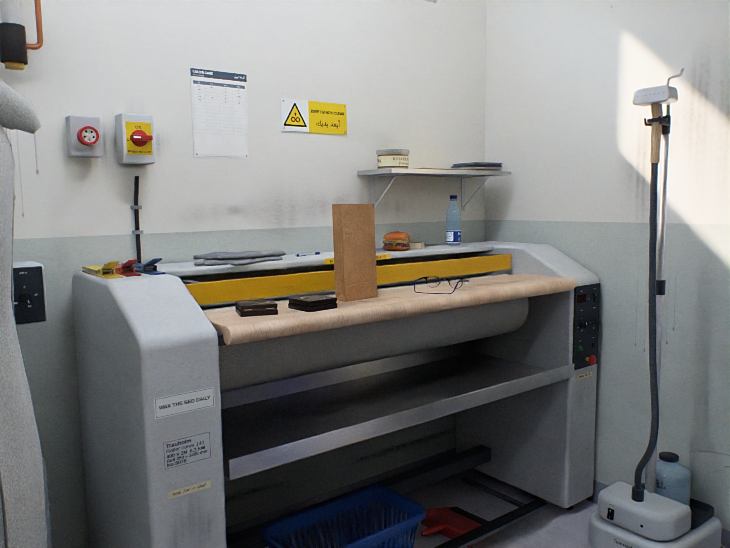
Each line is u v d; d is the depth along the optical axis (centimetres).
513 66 287.8
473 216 304.0
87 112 195.0
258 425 198.5
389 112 267.3
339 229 194.8
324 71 246.0
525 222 289.6
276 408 214.7
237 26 222.6
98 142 193.0
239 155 226.8
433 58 279.9
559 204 274.5
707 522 221.7
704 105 224.1
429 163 283.7
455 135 292.1
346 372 246.0
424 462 297.6
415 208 280.8
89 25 193.3
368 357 214.7
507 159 294.8
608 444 265.2
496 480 295.7
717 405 229.0
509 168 294.3
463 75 292.0
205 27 215.6
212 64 218.2
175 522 154.6
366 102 259.6
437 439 301.7
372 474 278.5
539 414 264.8
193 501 157.0
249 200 231.0
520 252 265.8
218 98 220.2
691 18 225.2
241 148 227.1
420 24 273.7
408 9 268.9
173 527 154.4
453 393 228.8
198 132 216.8
